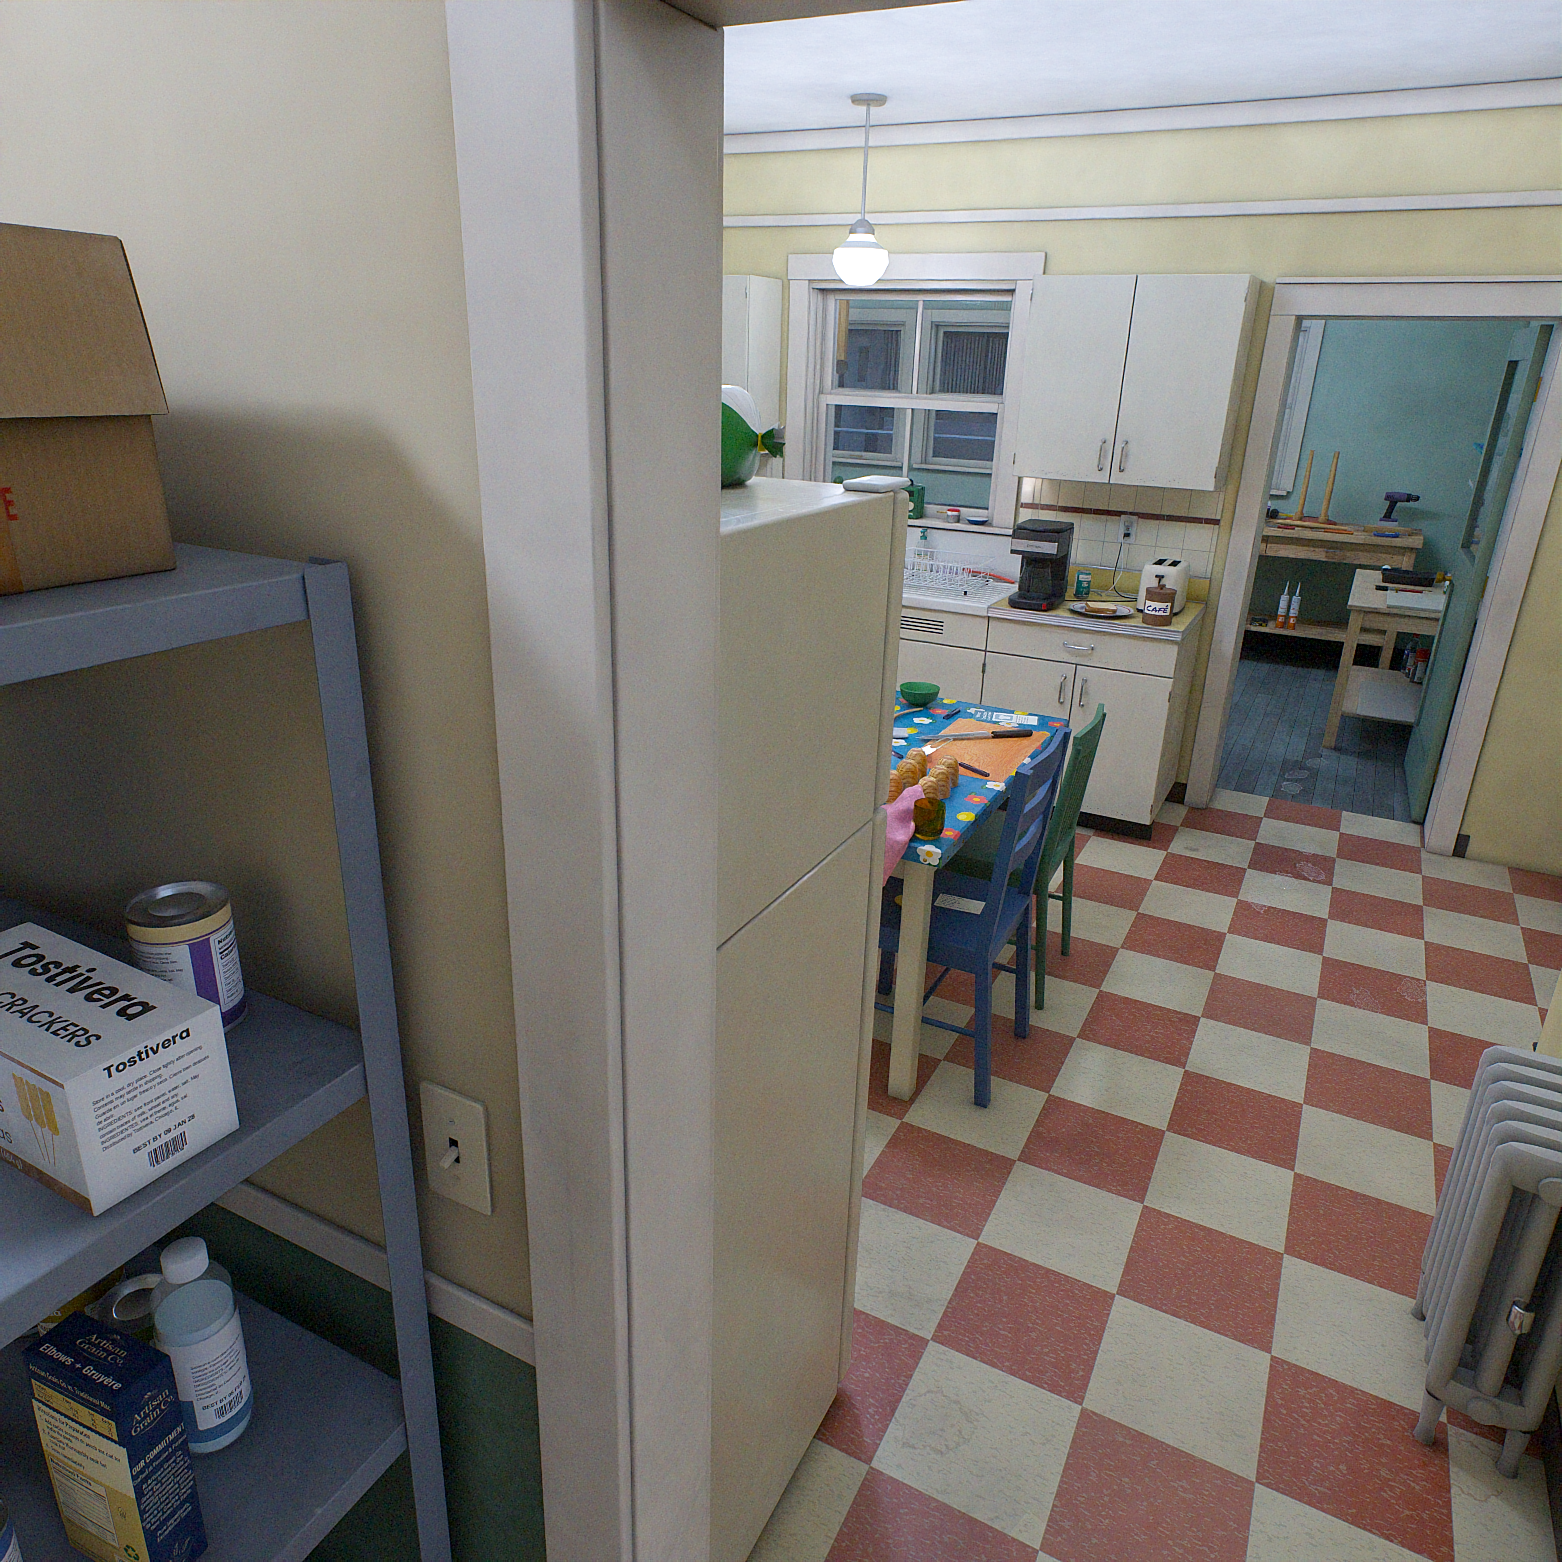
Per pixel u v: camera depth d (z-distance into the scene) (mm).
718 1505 1636
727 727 1205
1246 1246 2520
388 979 902
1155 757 4433
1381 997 3541
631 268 657
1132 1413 2112
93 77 777
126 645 661
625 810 762
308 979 987
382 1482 1200
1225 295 4076
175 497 872
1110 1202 2634
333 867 923
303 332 761
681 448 739
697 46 674
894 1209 2587
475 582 758
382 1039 909
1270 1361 2234
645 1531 1025
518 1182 938
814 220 4989
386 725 842
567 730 739
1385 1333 2311
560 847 774
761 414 5220
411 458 751
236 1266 1205
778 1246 1655
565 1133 865
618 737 741
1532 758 4368
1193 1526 1916
